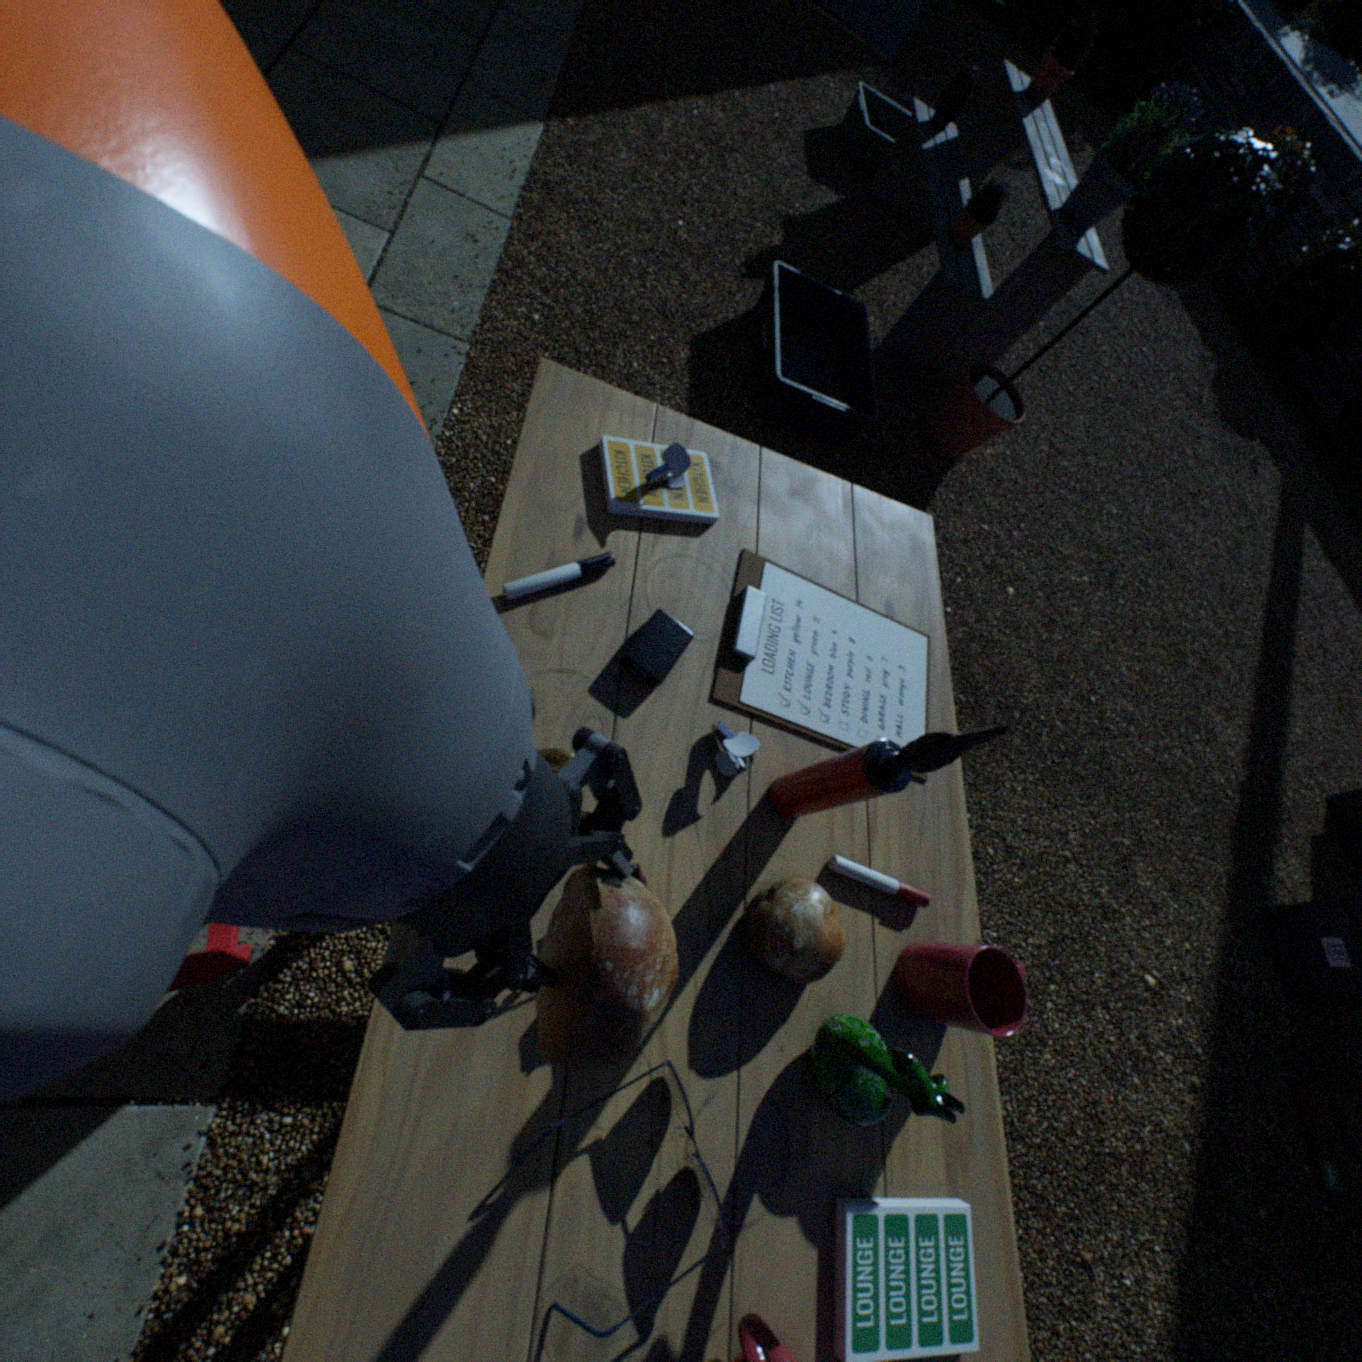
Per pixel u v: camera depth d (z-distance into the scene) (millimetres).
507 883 186
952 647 2036
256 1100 961
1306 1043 2036
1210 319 4572
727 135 2639
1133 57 5502
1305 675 3035
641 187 2254
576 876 323
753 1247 497
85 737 52
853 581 831
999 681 2061
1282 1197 1752
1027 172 4073
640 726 624
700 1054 534
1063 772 2036
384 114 1848
